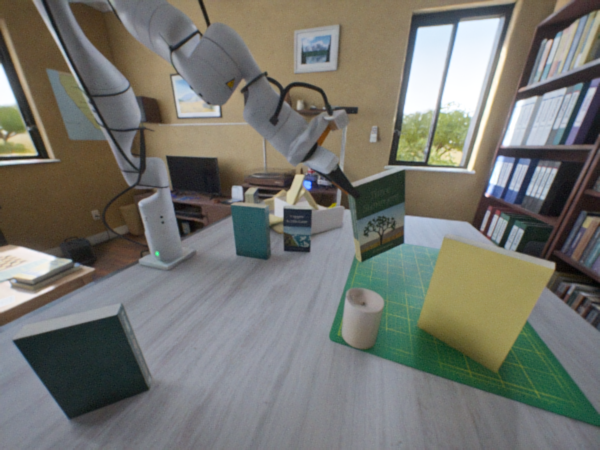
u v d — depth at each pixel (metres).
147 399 0.339
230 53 0.287
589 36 1.017
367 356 0.419
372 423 0.316
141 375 0.336
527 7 1.413
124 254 2.377
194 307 0.534
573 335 0.469
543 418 0.321
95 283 0.619
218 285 0.619
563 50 1.167
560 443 0.292
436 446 0.291
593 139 1.011
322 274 0.683
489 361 0.391
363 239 0.548
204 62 0.281
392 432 0.306
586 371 0.391
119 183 2.786
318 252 0.822
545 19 1.297
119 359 0.311
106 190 2.654
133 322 0.485
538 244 1.291
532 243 1.299
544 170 1.199
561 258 1.016
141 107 2.379
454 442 0.295
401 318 0.510
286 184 1.996
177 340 0.444
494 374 0.384
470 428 0.310
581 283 0.999
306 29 1.833
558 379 0.375
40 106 2.015
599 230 0.882
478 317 0.389
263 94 0.323
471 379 0.376
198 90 0.299
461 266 0.391
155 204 0.638
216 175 2.385
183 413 0.323
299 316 0.514
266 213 0.702
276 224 1.071
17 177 1.939
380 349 0.431
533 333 0.472
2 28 1.758
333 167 0.371
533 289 0.322
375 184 0.491
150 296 0.568
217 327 0.478
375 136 1.964
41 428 0.297
